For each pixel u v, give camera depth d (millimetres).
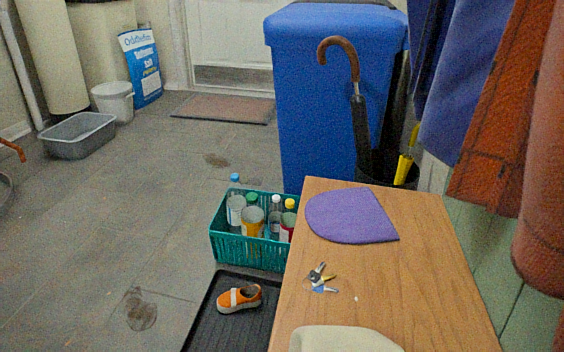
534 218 217
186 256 1162
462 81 488
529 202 220
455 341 483
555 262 217
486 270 543
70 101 2043
